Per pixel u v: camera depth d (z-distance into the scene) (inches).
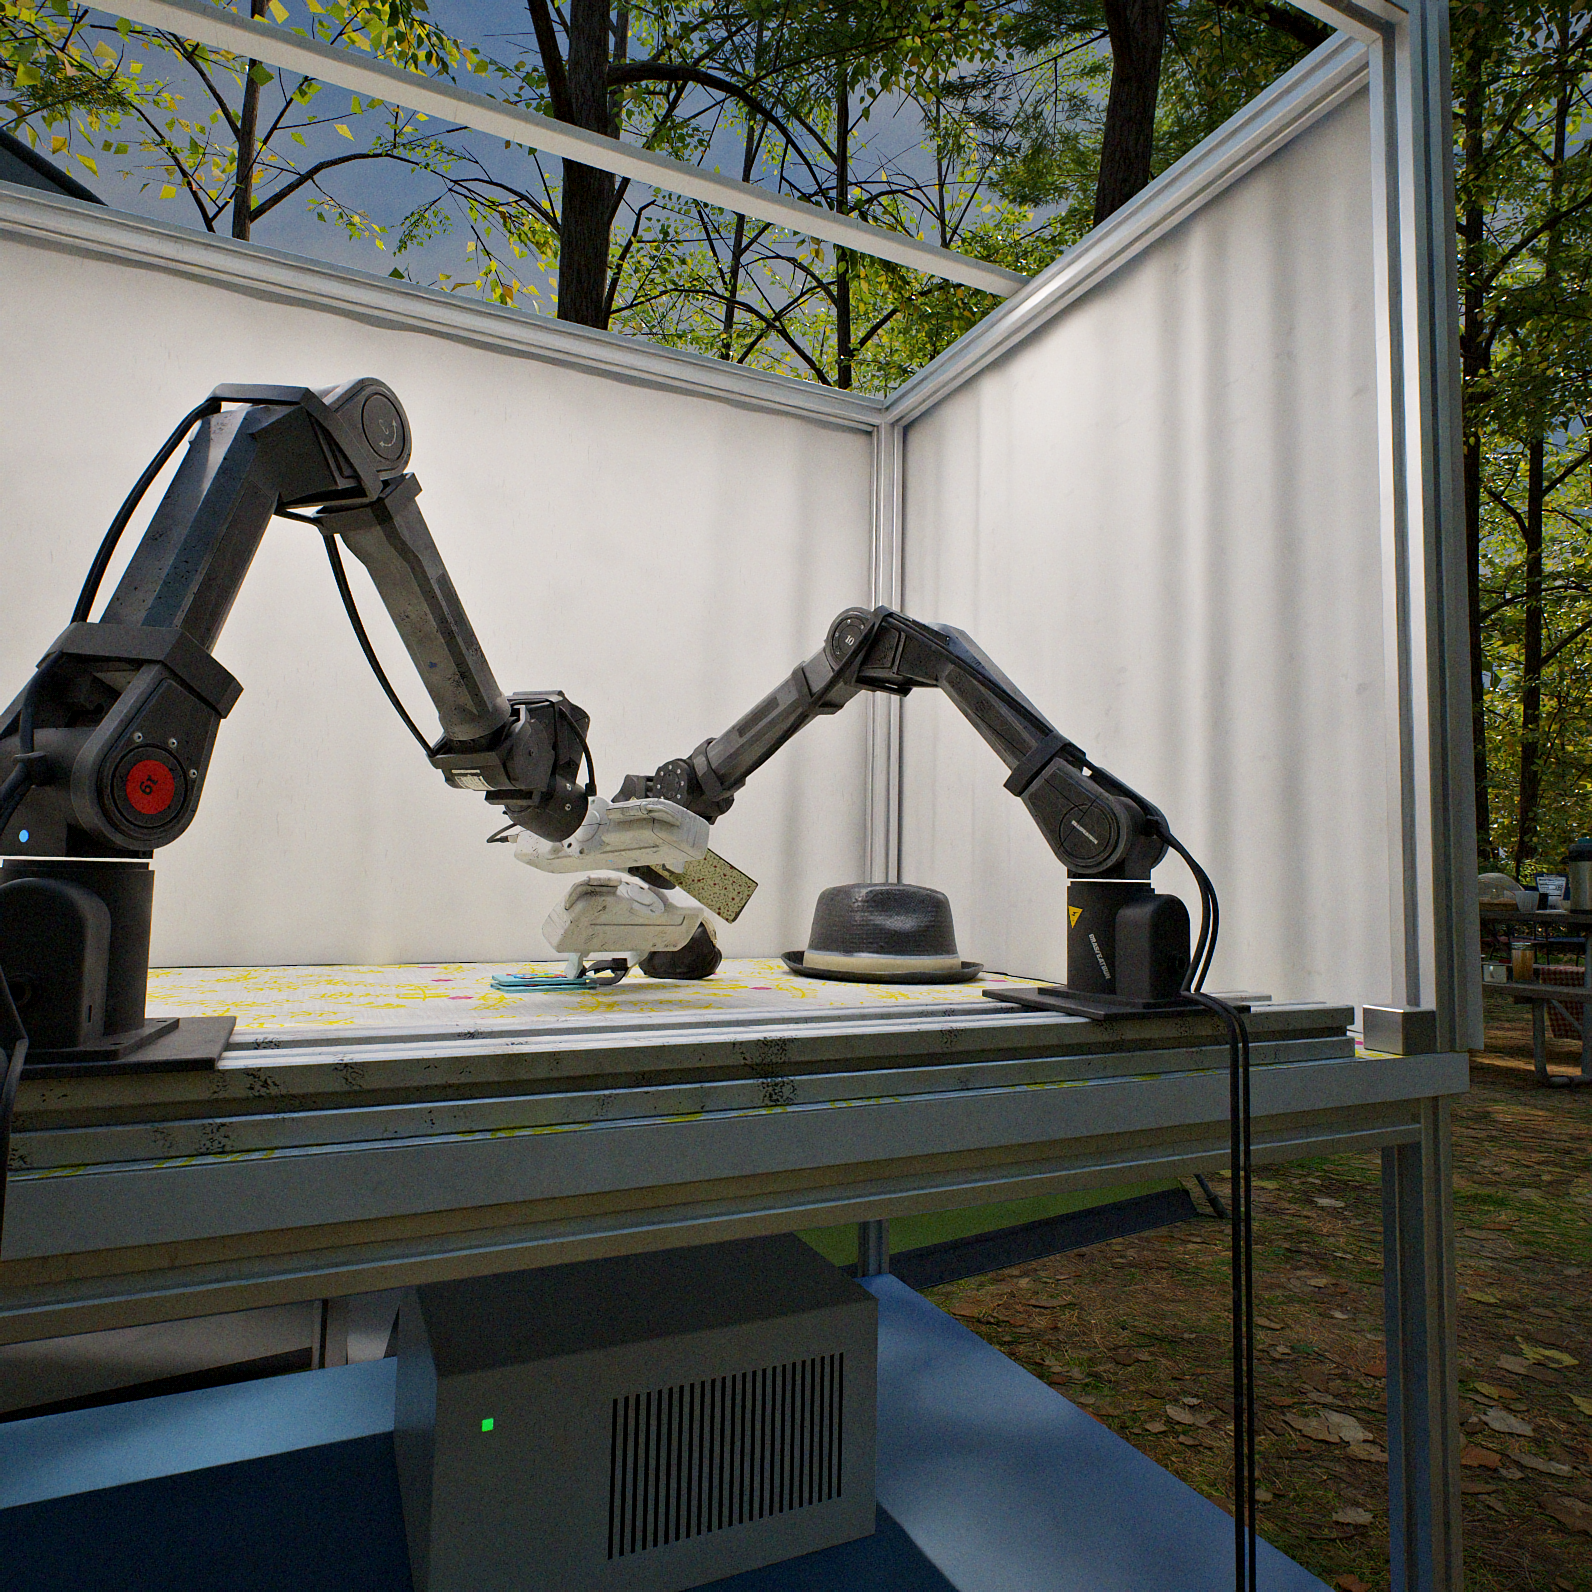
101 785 18.29
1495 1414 65.11
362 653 55.05
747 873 63.41
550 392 60.00
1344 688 38.26
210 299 52.61
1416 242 34.33
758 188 47.63
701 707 62.58
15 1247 16.62
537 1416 33.23
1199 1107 27.78
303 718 53.38
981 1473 42.19
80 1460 41.76
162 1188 17.53
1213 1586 35.71
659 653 61.75
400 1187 19.13
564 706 35.66
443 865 56.15
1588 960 179.75
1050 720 53.40
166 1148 17.99
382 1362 50.51
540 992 43.22
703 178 46.45
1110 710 49.96
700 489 63.54
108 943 18.81
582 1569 33.54
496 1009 37.78
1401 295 35.06
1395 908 33.76
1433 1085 32.02
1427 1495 31.56
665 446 62.92
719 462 64.27
